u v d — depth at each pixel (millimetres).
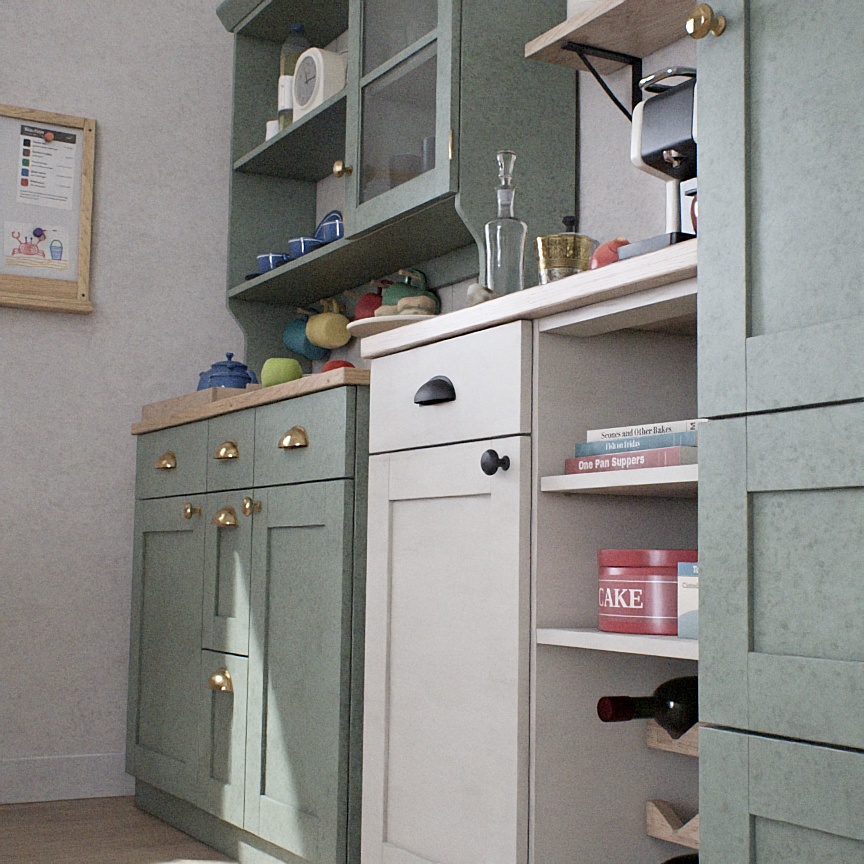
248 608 2512
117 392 3322
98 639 3254
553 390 1781
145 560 3090
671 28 2196
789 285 1260
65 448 3251
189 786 2727
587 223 2442
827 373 1201
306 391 2316
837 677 1169
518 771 1724
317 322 3141
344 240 2732
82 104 3335
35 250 3244
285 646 2374
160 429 3031
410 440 2023
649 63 2312
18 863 2517
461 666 1872
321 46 3435
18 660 3162
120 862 2538
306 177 3381
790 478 1233
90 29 3360
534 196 2409
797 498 1234
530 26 2433
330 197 3350
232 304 3297
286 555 2394
